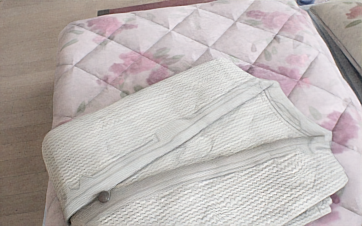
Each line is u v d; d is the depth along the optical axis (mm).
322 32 962
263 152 531
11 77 1788
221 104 590
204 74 632
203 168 511
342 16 873
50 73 1778
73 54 744
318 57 685
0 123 1621
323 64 673
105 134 551
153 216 466
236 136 558
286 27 732
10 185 1428
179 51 718
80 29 795
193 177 500
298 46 697
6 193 1409
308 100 618
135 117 572
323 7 919
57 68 746
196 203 476
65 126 569
